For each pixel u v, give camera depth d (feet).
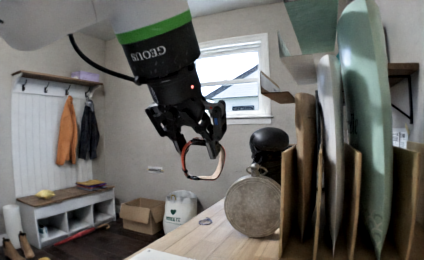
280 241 1.382
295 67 1.702
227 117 8.692
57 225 8.219
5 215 6.587
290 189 1.618
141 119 10.420
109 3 0.844
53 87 8.834
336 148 1.349
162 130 1.439
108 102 11.233
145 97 10.312
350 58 1.438
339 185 1.357
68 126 9.102
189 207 8.455
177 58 1.026
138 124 10.494
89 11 0.822
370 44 1.217
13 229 6.649
